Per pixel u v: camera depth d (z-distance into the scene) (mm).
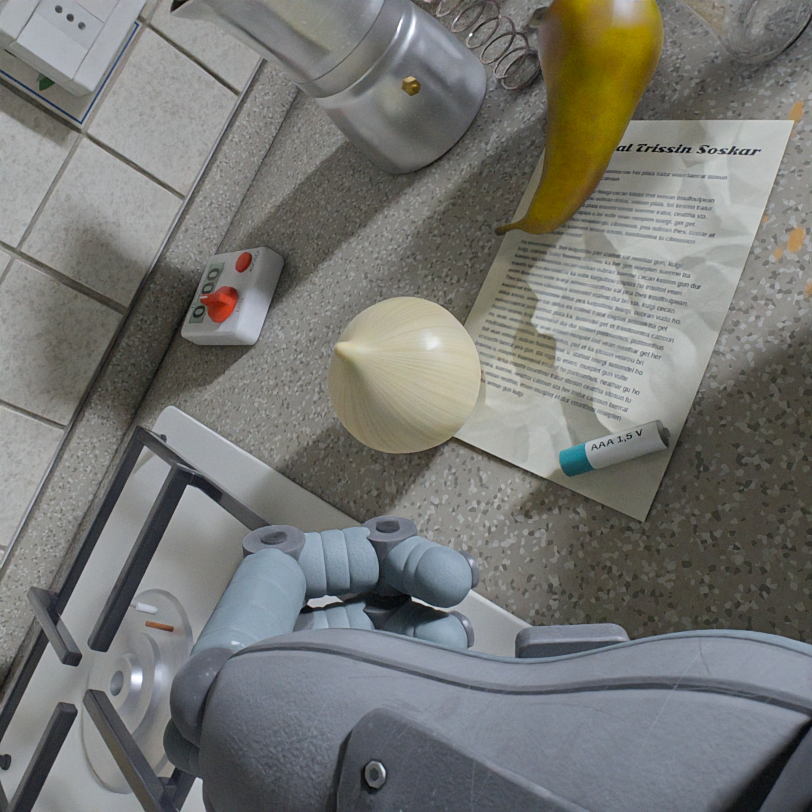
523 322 345
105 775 395
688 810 59
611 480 277
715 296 280
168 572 447
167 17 567
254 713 93
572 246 344
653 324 295
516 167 398
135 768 325
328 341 447
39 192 526
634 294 308
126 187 564
